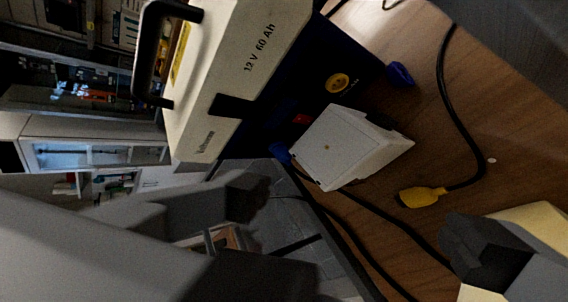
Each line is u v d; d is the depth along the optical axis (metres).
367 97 0.341
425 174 0.271
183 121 0.266
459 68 0.251
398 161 0.297
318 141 0.282
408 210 0.283
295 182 0.440
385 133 0.235
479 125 0.234
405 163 0.290
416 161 0.280
